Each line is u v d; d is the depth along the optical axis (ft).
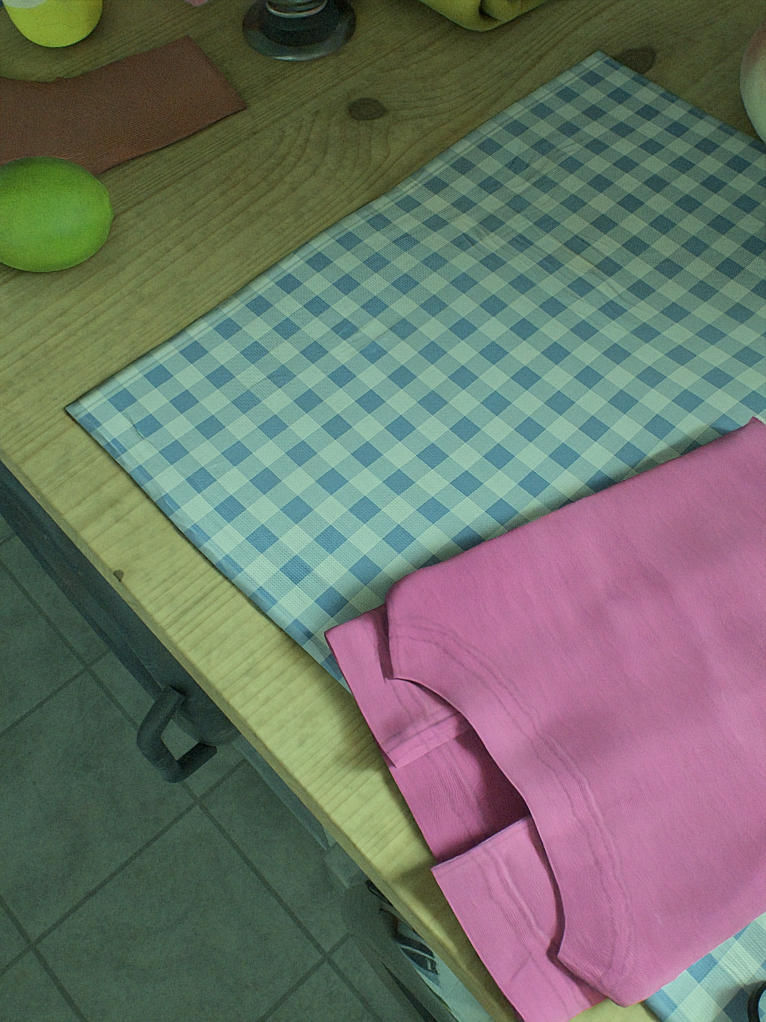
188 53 2.030
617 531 1.424
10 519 3.609
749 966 1.173
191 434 1.577
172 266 1.762
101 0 2.031
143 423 1.589
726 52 2.007
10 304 1.730
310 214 1.816
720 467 1.456
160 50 2.049
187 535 1.484
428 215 1.800
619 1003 1.135
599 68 1.987
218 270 1.754
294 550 1.467
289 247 1.777
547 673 1.331
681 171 1.838
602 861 1.210
